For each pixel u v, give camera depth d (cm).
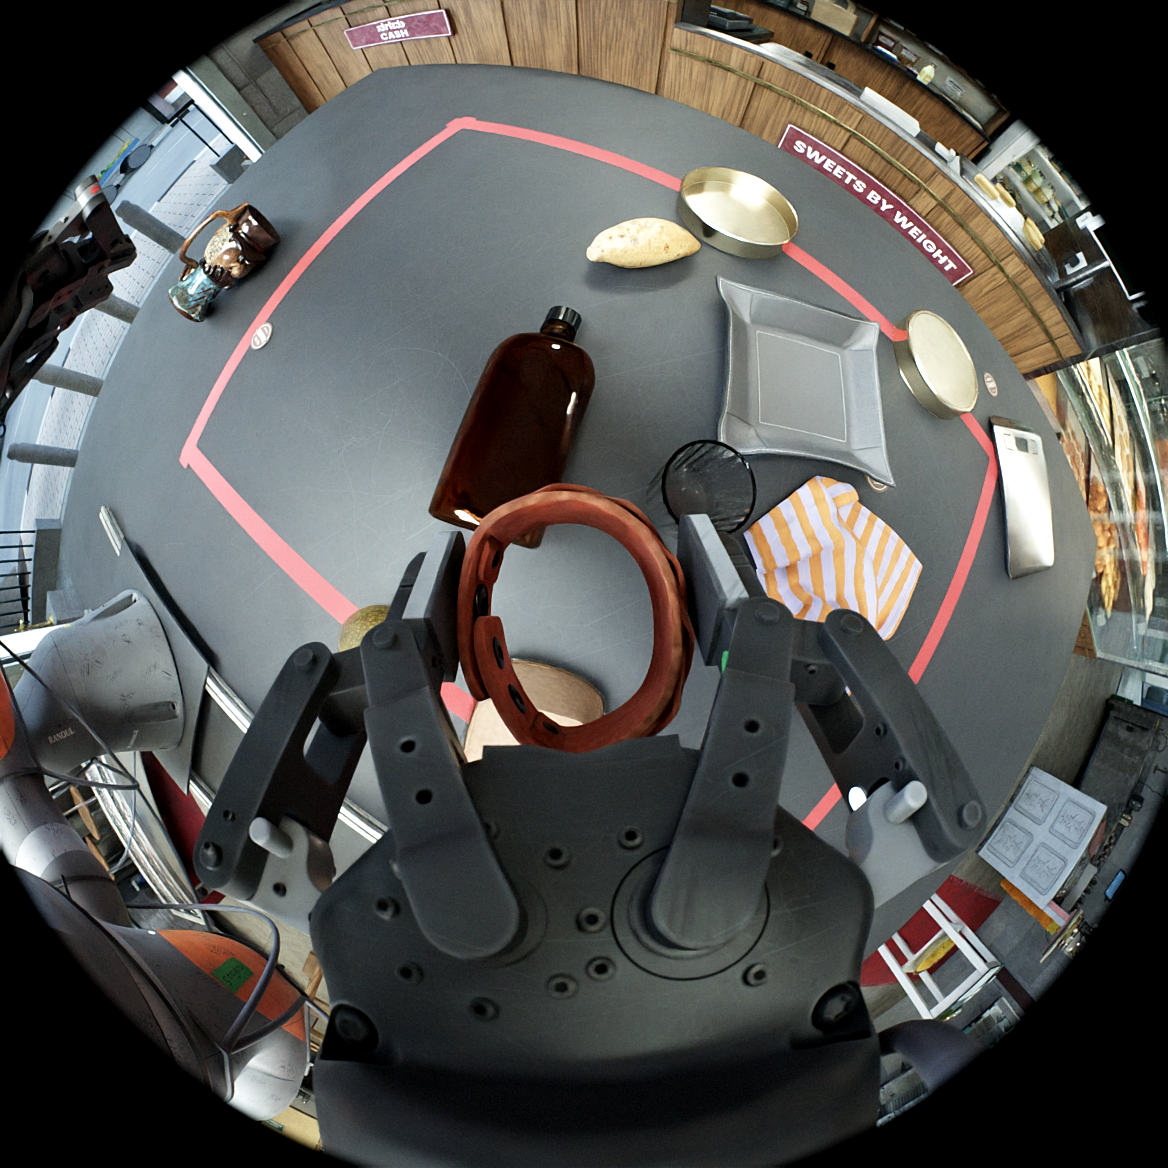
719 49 23.1
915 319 31.7
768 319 34.6
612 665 37.9
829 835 38.4
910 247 33.8
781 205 32.6
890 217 39.5
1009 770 37.4
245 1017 6.2
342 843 40.0
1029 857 79.5
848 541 33.6
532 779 5.8
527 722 11.4
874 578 34.4
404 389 37.0
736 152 34.0
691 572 11.0
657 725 10.7
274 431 37.5
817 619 35.2
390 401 37.1
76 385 97.8
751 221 34.3
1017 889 75.8
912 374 33.5
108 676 25.7
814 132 32.9
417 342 36.7
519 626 37.9
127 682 28.5
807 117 30.3
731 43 20.3
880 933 39.5
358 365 37.0
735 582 9.1
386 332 36.7
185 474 38.1
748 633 7.7
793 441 35.6
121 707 26.8
